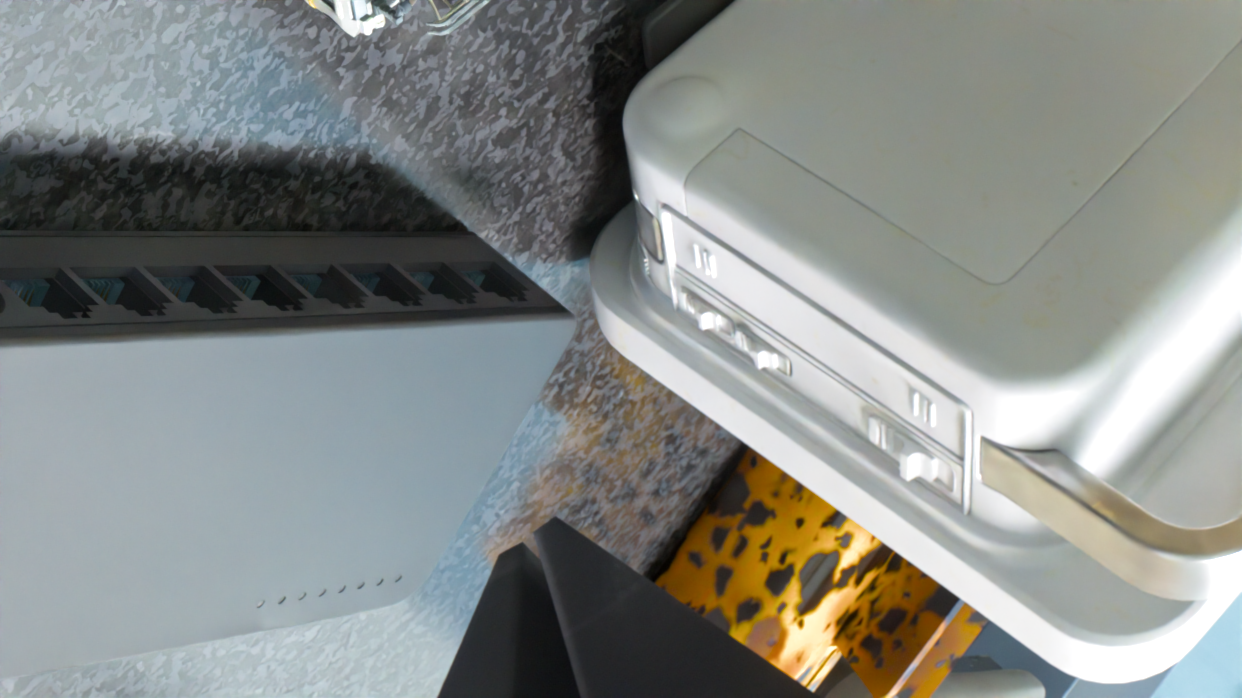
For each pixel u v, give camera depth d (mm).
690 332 392
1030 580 345
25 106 303
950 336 334
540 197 400
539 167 394
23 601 319
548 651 124
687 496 519
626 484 493
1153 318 327
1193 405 353
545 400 444
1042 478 330
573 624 118
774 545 513
